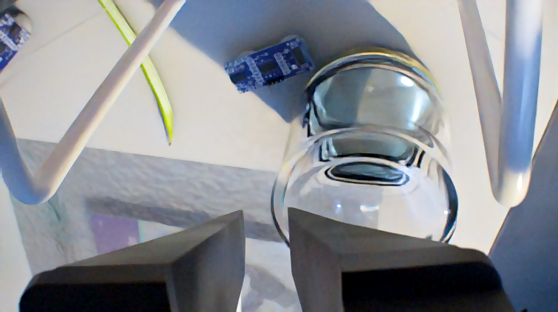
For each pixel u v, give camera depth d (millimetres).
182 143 405
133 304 113
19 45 364
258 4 344
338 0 336
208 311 142
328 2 337
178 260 121
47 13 365
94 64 381
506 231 1554
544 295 1661
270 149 398
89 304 113
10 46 366
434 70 350
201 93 382
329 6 339
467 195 395
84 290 111
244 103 382
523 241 1564
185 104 388
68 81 391
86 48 376
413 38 342
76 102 400
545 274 1617
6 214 471
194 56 368
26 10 366
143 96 390
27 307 113
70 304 113
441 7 329
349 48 351
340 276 113
